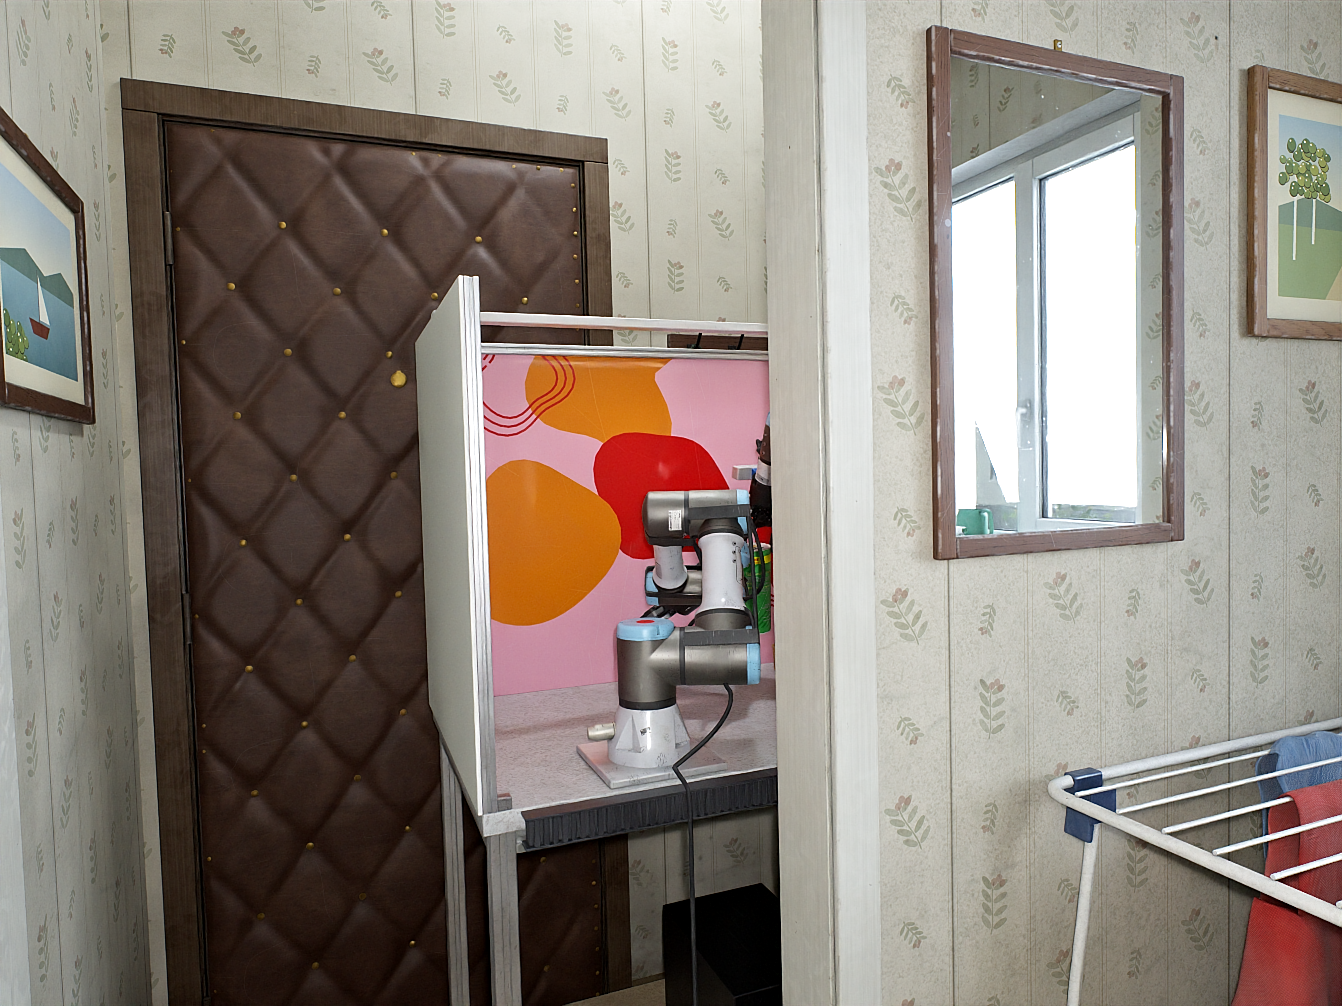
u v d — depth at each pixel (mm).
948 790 1119
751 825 2227
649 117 2066
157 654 1699
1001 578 1142
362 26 1819
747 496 1404
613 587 1829
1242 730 1332
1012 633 1152
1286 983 1005
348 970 1848
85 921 1295
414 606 1885
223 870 1753
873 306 1054
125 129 1653
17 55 1157
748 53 2160
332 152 1794
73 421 1316
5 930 793
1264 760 1210
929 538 1096
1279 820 1054
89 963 1306
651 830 2122
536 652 1771
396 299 1845
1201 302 1270
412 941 1910
